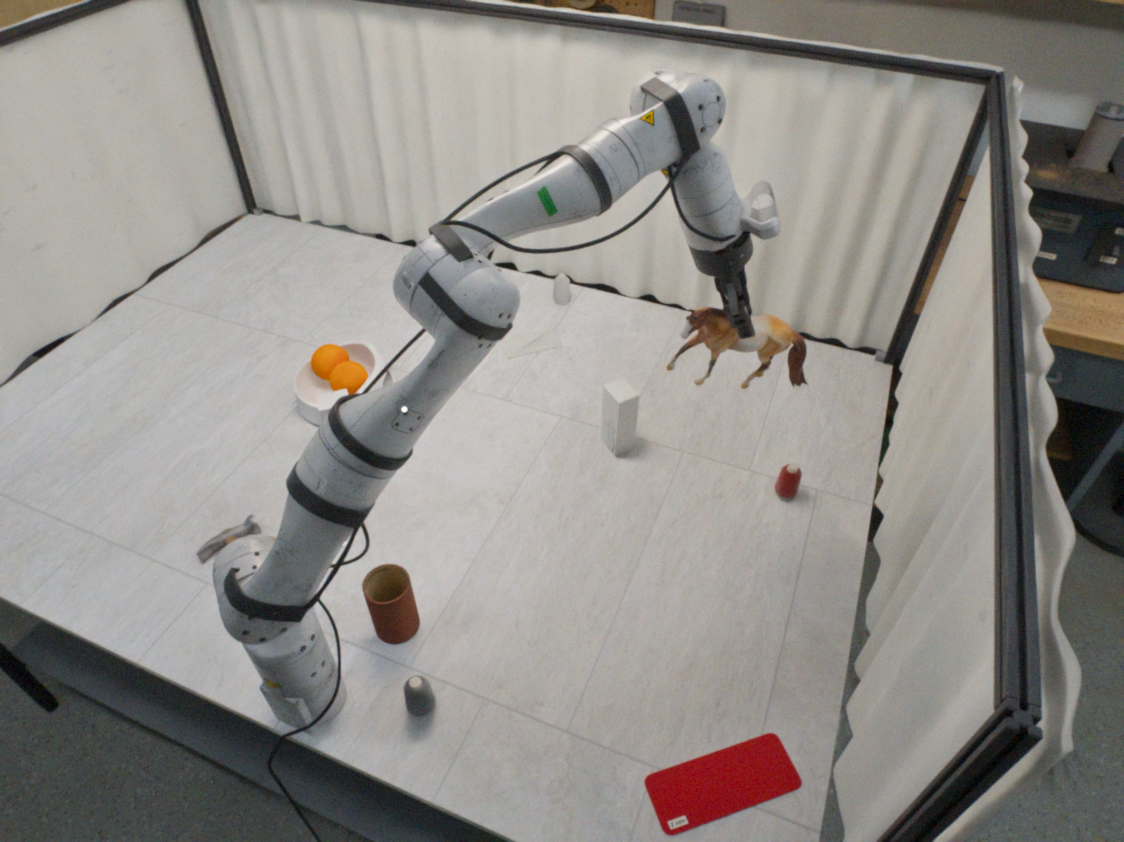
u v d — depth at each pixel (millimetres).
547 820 947
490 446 1428
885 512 1304
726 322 1005
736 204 866
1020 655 455
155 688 1659
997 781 503
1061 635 462
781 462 1401
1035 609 474
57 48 1482
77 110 1558
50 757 1766
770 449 1426
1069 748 411
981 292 1004
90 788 1716
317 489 756
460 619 1158
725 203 852
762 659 1111
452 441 1437
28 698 1873
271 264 1890
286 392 1538
